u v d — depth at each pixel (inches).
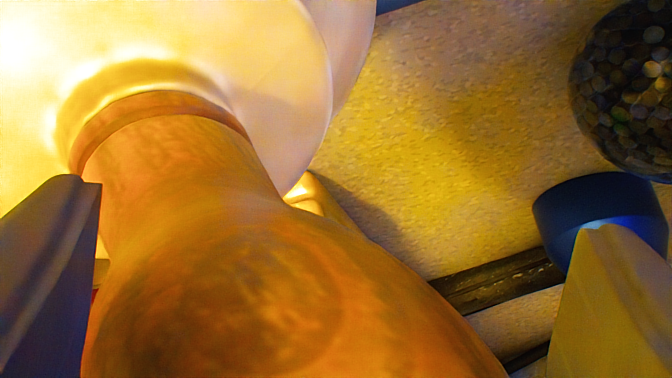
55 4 6.01
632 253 3.34
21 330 2.66
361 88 16.45
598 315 3.27
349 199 18.83
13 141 6.13
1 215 6.41
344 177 18.28
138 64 5.91
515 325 23.63
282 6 6.33
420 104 16.95
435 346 3.38
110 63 5.93
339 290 3.53
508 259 20.88
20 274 2.86
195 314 3.54
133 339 3.62
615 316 3.13
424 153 18.02
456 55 16.11
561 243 19.01
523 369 24.54
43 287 2.86
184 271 3.77
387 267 3.80
